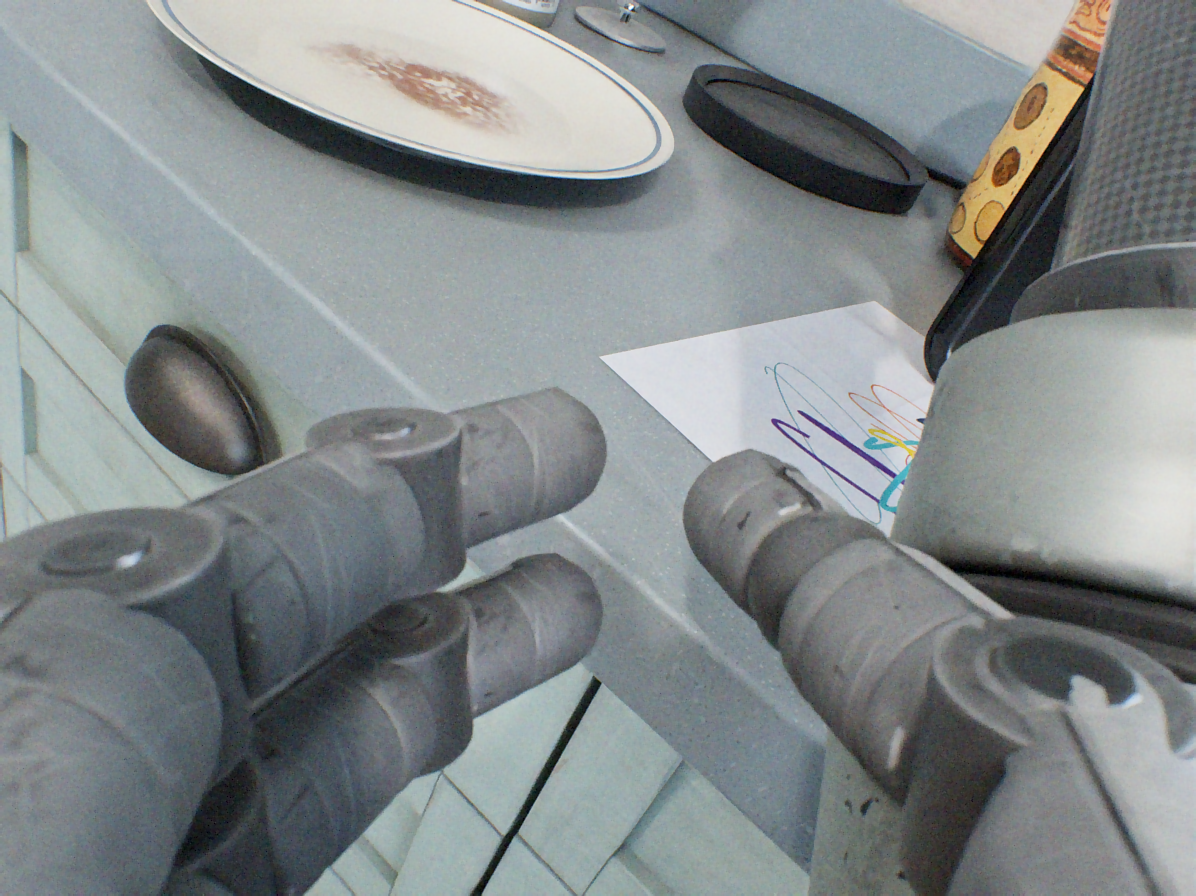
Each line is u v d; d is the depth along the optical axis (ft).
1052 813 0.183
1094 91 0.471
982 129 2.322
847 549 0.301
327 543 0.249
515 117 1.508
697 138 1.865
